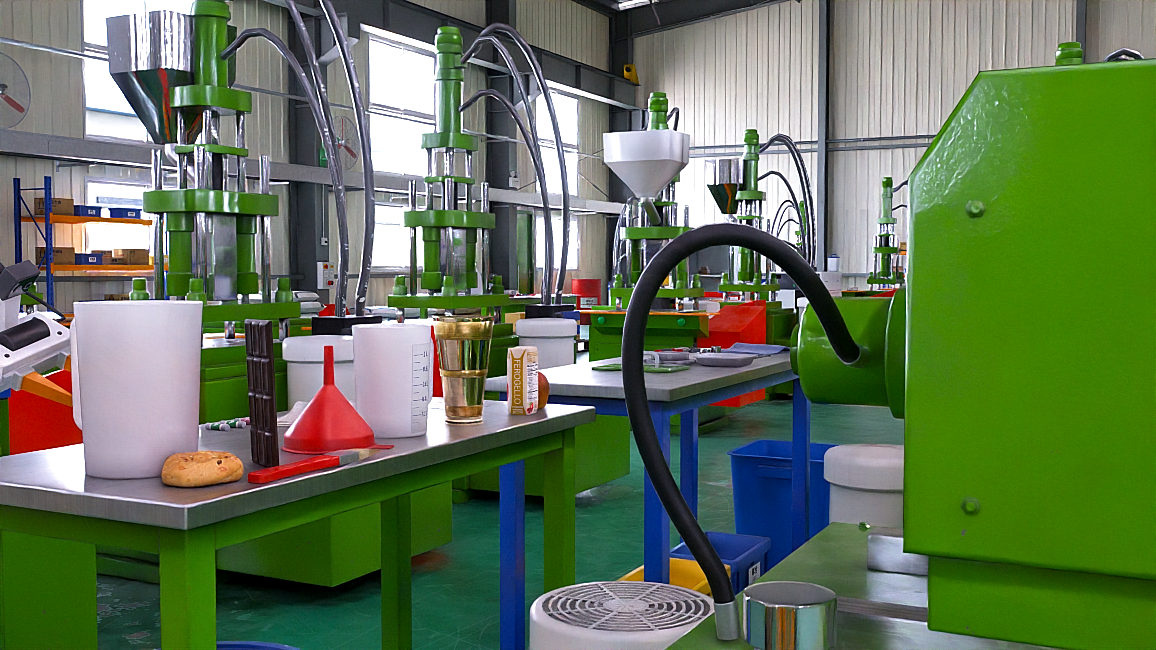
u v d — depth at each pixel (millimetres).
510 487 2397
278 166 14548
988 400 1002
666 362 2759
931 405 1024
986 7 21223
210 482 1200
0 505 1277
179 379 1268
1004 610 1022
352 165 15499
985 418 1003
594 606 1497
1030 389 986
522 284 21439
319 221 15489
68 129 12501
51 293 11593
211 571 1178
